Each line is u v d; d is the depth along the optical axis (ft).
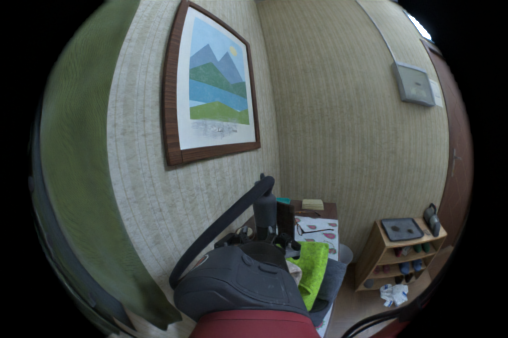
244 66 1.669
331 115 2.328
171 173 0.923
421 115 1.058
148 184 0.756
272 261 0.349
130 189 0.637
